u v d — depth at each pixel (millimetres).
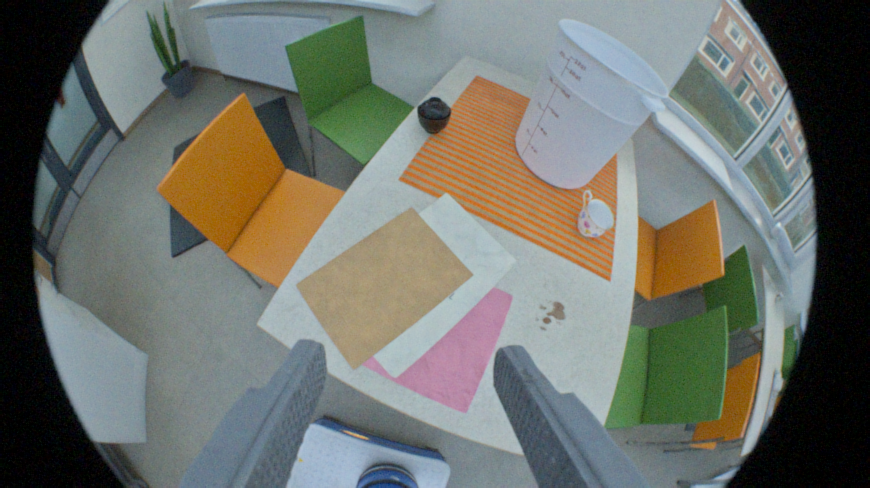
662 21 560
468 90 901
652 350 802
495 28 978
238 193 806
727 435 388
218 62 1707
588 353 543
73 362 321
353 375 484
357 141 1102
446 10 990
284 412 67
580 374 520
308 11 1204
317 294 544
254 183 864
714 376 473
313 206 948
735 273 750
